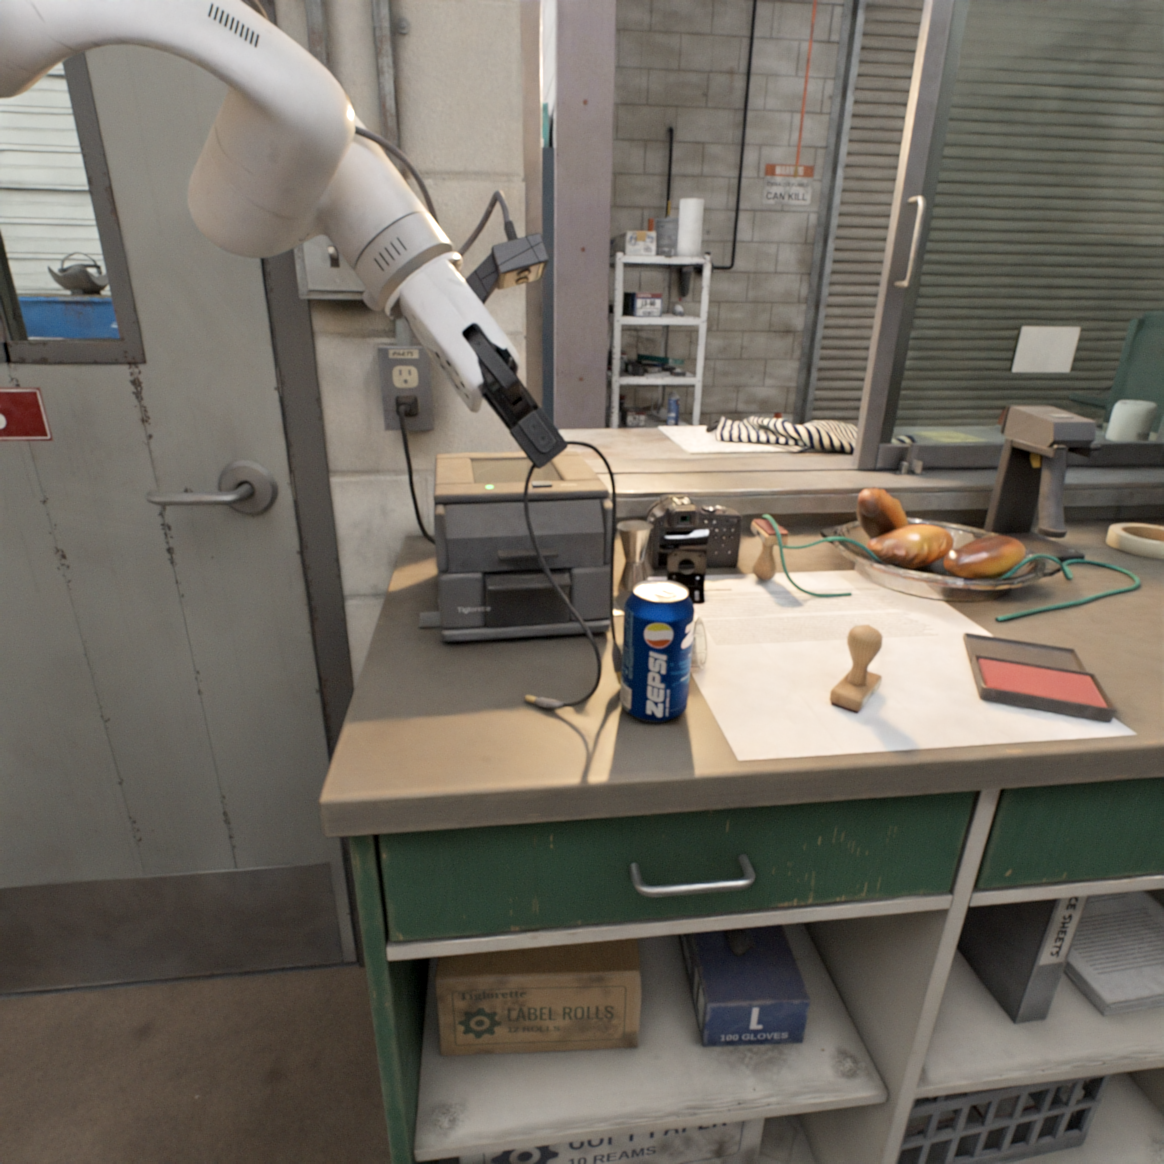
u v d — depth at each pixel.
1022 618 0.875
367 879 0.602
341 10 0.886
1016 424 1.082
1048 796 0.664
